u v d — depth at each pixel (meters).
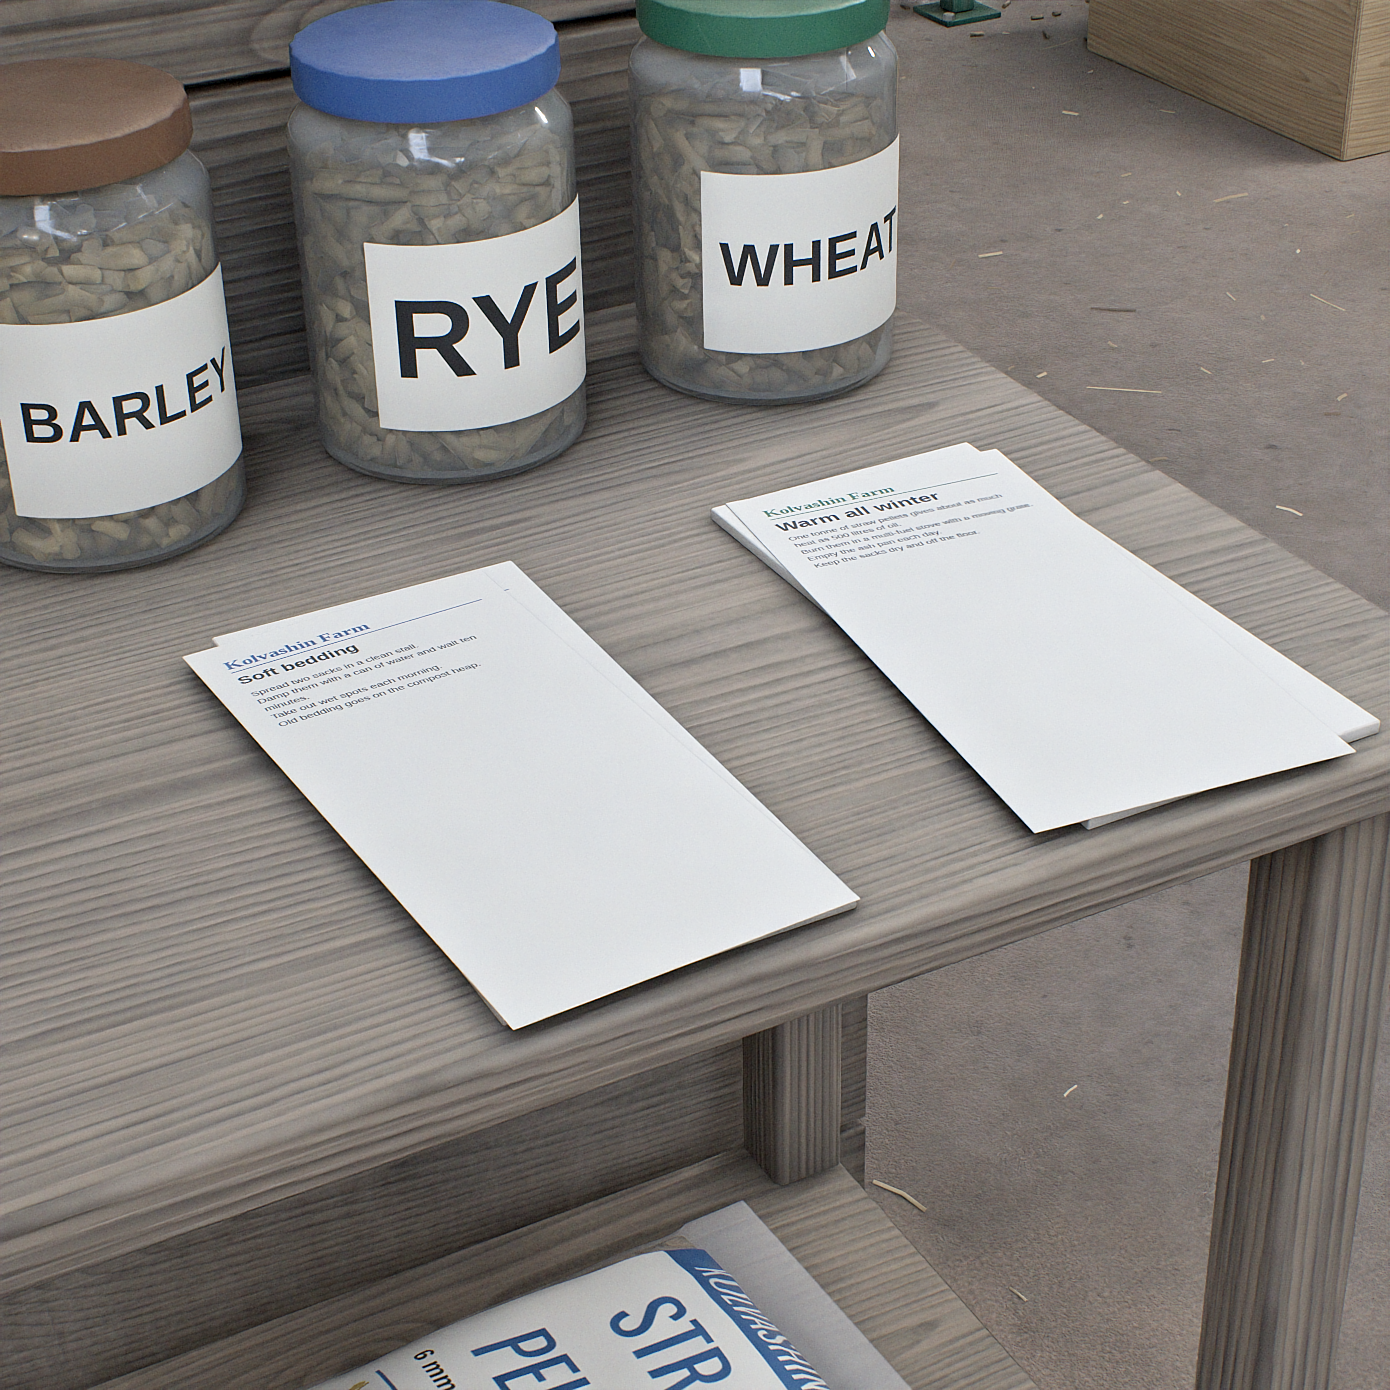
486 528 0.855
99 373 0.796
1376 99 2.973
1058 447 0.898
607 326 0.996
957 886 0.676
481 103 0.820
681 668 0.775
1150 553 0.830
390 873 0.678
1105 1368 1.403
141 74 0.816
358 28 0.853
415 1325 1.136
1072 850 0.689
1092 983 1.691
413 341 0.851
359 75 0.815
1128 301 2.658
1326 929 0.780
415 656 0.774
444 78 0.812
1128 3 3.266
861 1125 1.331
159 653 0.789
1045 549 0.824
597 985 0.636
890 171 0.911
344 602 0.814
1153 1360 1.407
